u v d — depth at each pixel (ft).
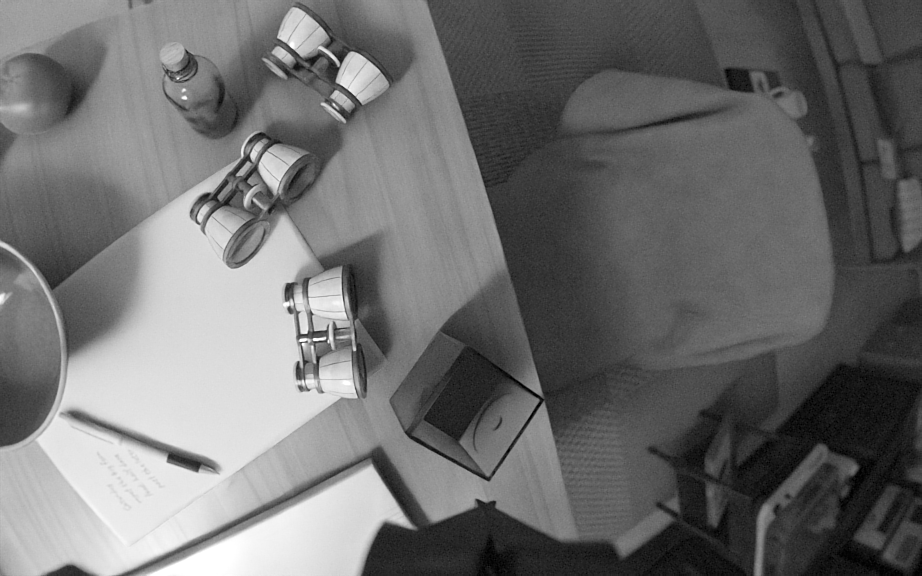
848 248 6.799
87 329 0.777
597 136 2.199
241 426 0.921
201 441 0.884
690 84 1.764
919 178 5.054
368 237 1.027
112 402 0.800
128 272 0.814
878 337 7.409
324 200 0.984
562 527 1.278
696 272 2.120
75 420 0.743
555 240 2.262
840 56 4.675
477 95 3.693
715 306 2.072
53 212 0.734
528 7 3.868
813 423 5.627
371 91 0.922
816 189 1.495
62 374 0.595
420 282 1.079
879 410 5.055
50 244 0.735
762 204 1.731
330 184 0.987
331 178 0.987
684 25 4.757
